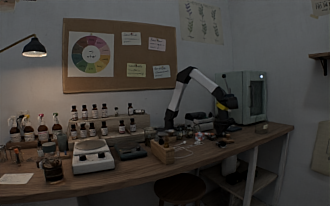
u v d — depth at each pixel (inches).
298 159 40.52
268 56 48.93
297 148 41.04
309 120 37.93
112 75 43.79
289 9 39.79
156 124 50.38
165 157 25.55
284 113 45.15
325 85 33.55
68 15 38.40
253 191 39.15
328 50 31.88
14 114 34.24
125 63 45.10
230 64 62.44
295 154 41.51
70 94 40.01
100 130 38.32
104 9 42.18
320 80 34.69
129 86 45.91
